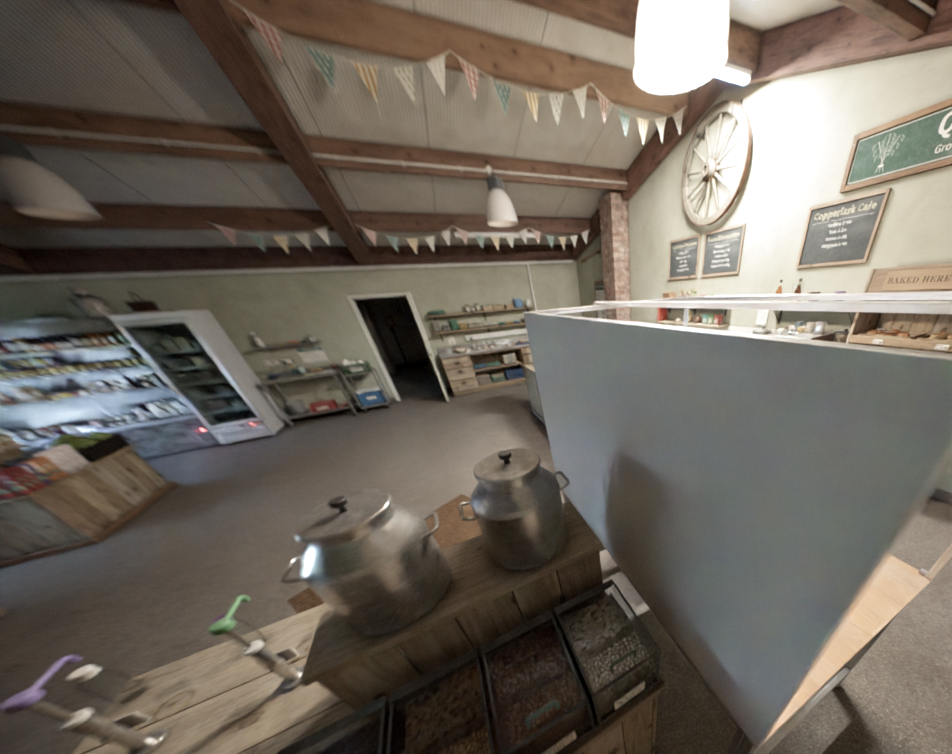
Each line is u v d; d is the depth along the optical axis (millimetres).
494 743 715
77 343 4106
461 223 5058
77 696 1778
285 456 4543
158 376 4724
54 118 2504
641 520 907
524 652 851
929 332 2488
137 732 799
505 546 801
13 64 2187
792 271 3246
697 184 3777
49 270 4043
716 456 532
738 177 3328
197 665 1005
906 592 1054
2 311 4045
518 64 2725
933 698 1513
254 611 2209
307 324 5500
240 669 985
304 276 5223
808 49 2507
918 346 2292
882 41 2161
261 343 5239
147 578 2561
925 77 2120
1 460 2862
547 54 2786
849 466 344
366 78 2359
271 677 957
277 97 2542
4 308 4042
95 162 2995
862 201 2592
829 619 432
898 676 1603
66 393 4258
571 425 1227
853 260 2761
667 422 630
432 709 700
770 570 503
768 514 470
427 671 825
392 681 780
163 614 2237
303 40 2374
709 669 820
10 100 2386
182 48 2281
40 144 2537
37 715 1704
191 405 4654
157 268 4440
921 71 2127
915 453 288
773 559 490
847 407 327
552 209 5395
